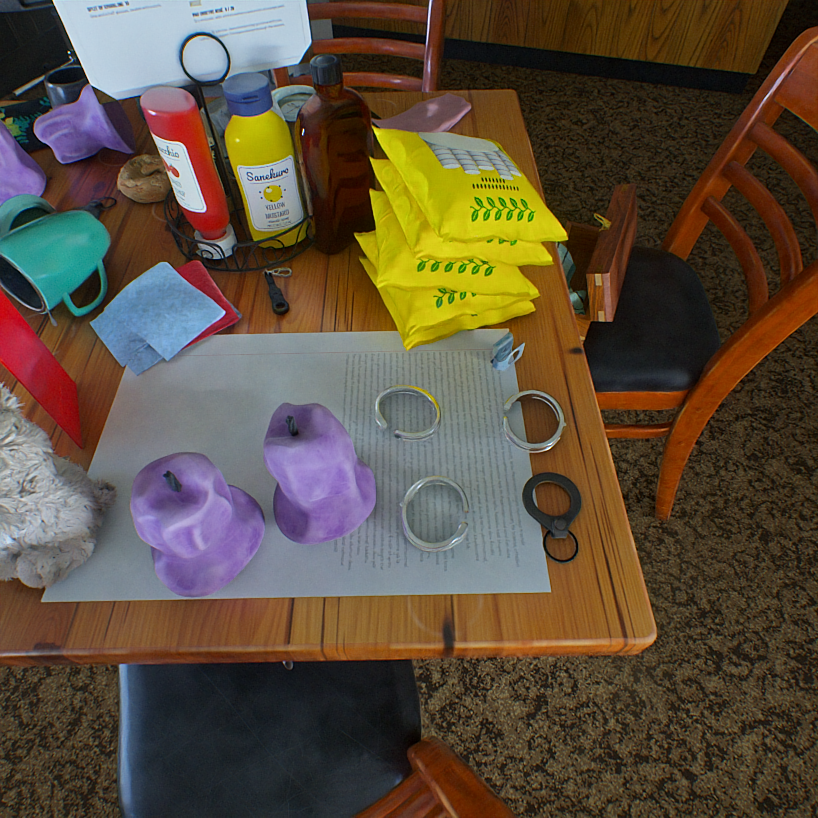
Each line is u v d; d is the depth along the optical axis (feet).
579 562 1.576
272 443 1.372
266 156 2.032
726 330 5.424
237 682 2.248
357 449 1.802
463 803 1.214
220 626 1.490
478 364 2.000
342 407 1.899
